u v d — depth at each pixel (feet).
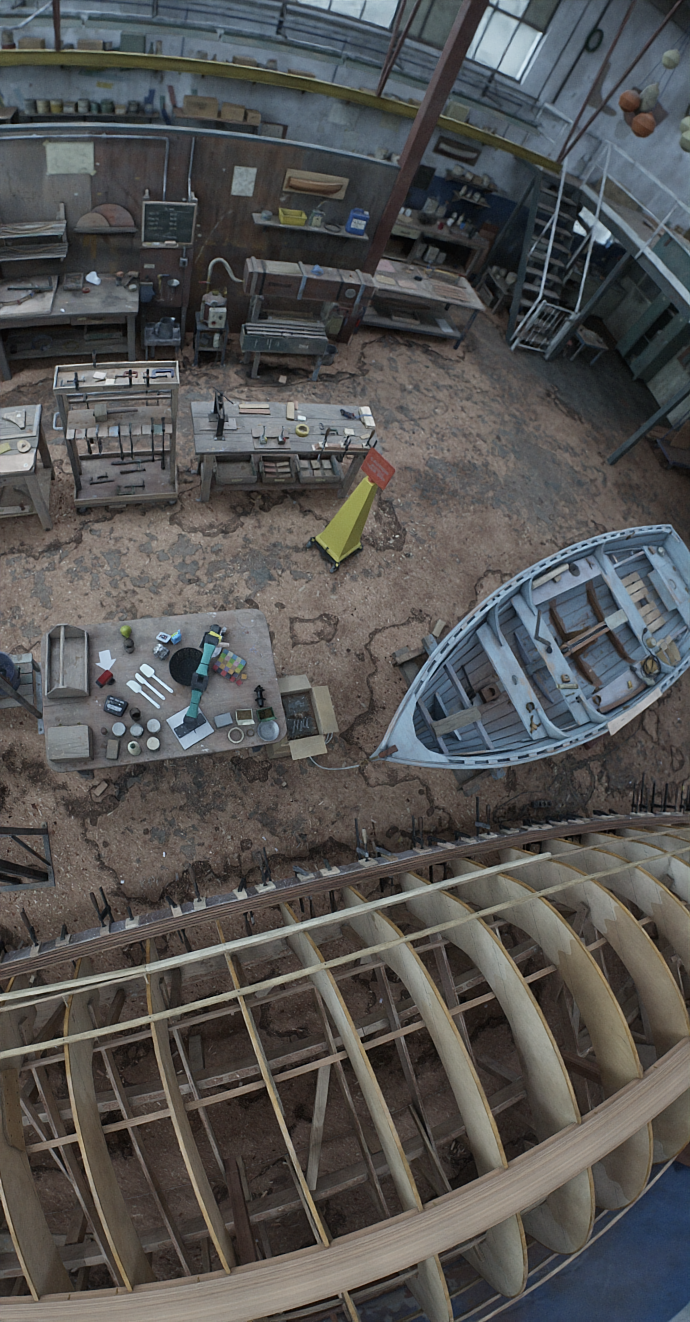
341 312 15.718
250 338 15.254
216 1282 3.785
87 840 10.635
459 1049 5.987
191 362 16.532
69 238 12.061
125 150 10.009
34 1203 4.450
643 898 8.910
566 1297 6.482
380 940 8.419
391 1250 4.211
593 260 25.242
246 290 14.164
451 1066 6.288
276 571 14.454
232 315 16.756
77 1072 5.507
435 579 15.943
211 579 13.807
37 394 14.344
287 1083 9.743
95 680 9.617
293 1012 10.417
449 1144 9.924
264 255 14.596
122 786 11.309
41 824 10.327
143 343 15.875
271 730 10.293
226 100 14.665
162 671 10.081
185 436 15.276
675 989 6.694
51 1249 4.164
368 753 13.325
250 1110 9.268
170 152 10.437
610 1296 6.128
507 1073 9.810
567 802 14.501
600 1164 6.502
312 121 16.265
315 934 11.172
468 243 21.520
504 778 14.160
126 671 9.864
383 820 12.791
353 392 18.110
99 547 13.193
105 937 8.167
